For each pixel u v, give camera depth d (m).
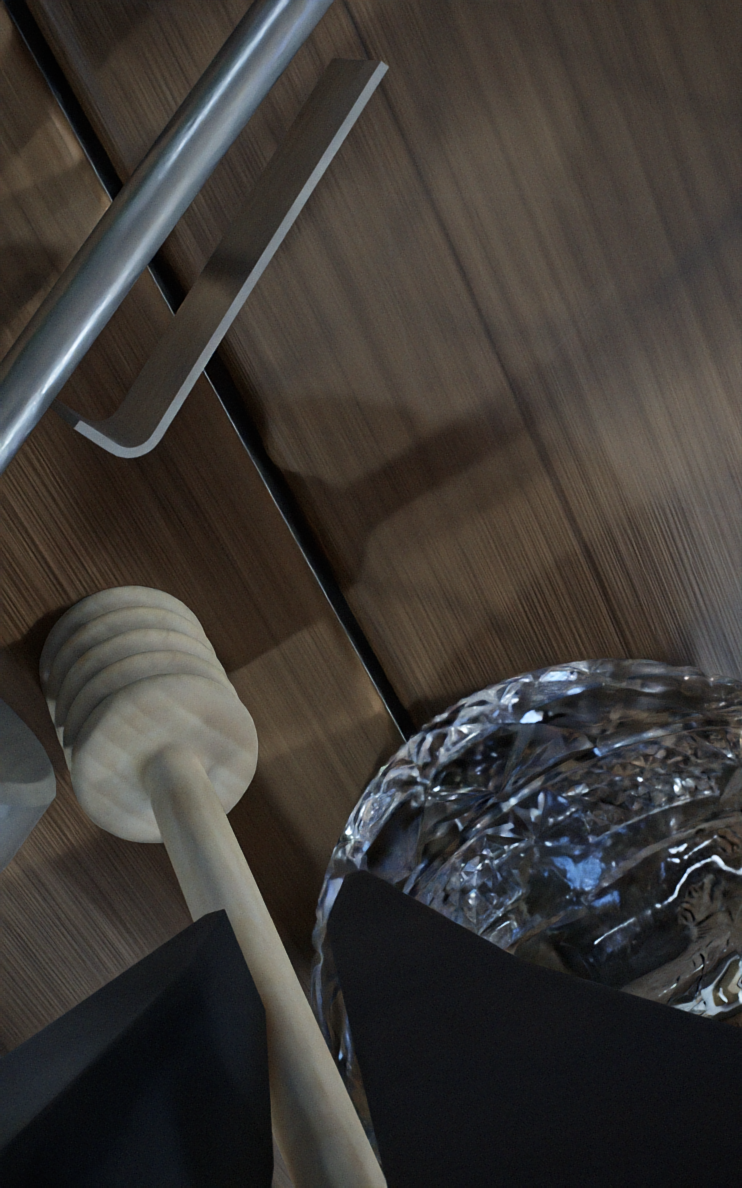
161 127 0.169
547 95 0.181
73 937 0.208
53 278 0.172
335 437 0.190
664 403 0.203
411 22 0.172
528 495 0.202
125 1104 0.094
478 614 0.207
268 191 0.161
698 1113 0.059
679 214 0.193
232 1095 0.111
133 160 0.169
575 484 0.204
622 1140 0.058
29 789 0.150
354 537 0.197
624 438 0.203
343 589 0.202
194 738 0.170
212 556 0.192
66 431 0.179
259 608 0.197
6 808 0.146
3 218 0.167
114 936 0.210
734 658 0.224
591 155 0.186
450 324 0.189
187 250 0.175
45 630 0.189
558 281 0.191
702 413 0.206
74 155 0.167
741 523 0.215
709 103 0.188
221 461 0.187
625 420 0.202
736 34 0.185
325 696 0.205
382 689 0.236
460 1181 0.059
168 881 0.209
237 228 0.163
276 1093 0.125
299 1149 0.119
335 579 0.202
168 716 0.168
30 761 0.158
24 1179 0.081
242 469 0.189
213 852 0.152
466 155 0.181
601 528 0.208
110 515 0.185
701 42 0.184
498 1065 0.071
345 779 0.212
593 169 0.187
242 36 0.152
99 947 0.210
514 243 0.187
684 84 0.186
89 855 0.204
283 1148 0.121
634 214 0.191
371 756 0.211
